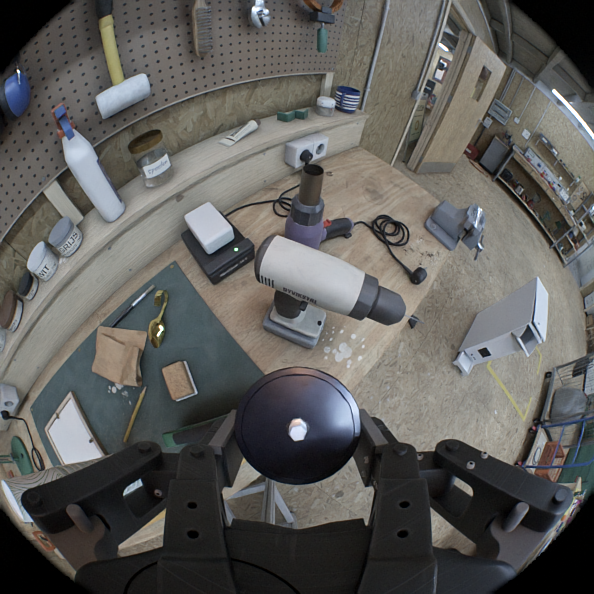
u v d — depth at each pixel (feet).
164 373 1.174
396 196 2.155
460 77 3.240
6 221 0.517
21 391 0.831
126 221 1.165
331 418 0.255
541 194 7.032
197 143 1.552
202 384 1.261
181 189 1.347
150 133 1.034
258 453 0.239
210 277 1.447
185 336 1.382
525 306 2.768
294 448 0.241
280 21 0.868
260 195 1.992
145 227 1.359
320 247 1.769
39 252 0.799
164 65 0.766
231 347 1.379
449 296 5.070
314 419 0.256
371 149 3.856
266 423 0.255
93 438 0.923
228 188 1.718
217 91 1.273
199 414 1.177
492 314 4.003
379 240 1.851
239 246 1.499
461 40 2.026
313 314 1.279
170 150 1.435
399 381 4.117
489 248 6.107
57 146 0.616
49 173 0.682
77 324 1.287
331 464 0.229
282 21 0.874
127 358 1.213
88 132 0.749
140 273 1.574
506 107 5.460
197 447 0.192
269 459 0.235
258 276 0.817
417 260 1.795
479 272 5.546
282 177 2.106
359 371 1.375
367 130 3.207
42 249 0.810
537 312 2.350
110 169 1.136
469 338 4.328
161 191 1.270
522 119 5.147
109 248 1.202
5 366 0.608
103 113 0.651
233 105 1.487
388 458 0.173
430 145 6.063
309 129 1.747
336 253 1.755
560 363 4.159
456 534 2.083
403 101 3.081
